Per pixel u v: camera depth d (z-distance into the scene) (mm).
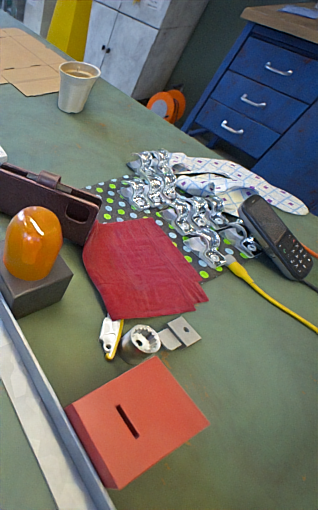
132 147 623
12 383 309
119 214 486
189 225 468
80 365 329
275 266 442
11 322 319
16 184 404
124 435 233
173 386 259
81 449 247
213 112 1768
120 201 506
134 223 466
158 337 313
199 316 380
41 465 267
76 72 688
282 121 1508
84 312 371
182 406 250
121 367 331
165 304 382
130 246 437
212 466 281
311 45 1348
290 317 389
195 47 2250
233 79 1636
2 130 627
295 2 1735
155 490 266
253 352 355
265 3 1849
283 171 1562
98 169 564
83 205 373
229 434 299
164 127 687
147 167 558
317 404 324
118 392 252
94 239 434
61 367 326
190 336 355
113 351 332
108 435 232
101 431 233
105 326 355
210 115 1787
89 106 726
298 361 352
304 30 1324
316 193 1478
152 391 255
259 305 397
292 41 1398
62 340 346
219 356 348
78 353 338
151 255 429
